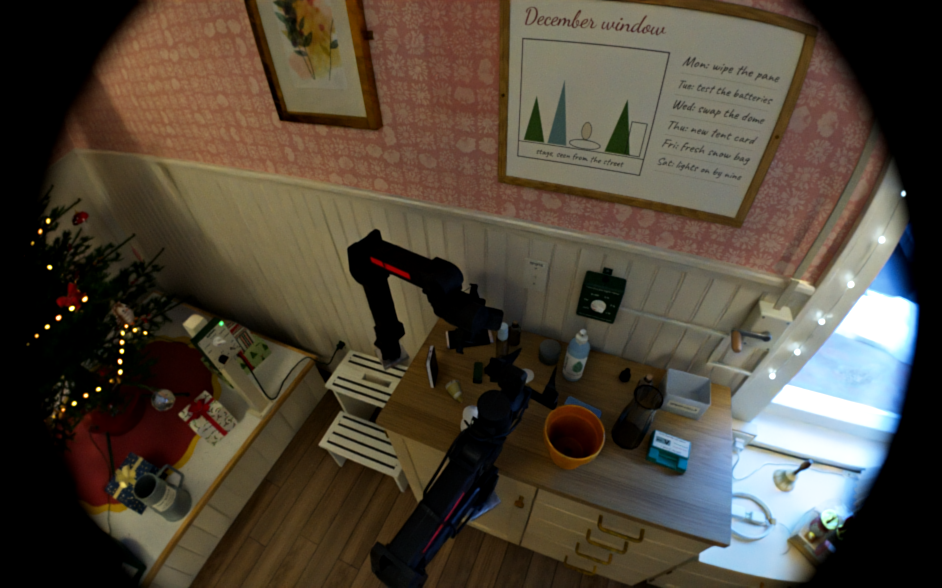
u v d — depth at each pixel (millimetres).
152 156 1484
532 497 1050
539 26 693
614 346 1205
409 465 1285
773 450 1222
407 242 1249
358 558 1546
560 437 1005
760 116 643
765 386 1050
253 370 1898
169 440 1619
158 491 1266
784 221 756
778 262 820
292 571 1502
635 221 901
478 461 693
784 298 833
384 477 1799
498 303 1279
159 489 1272
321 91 969
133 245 2252
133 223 2030
